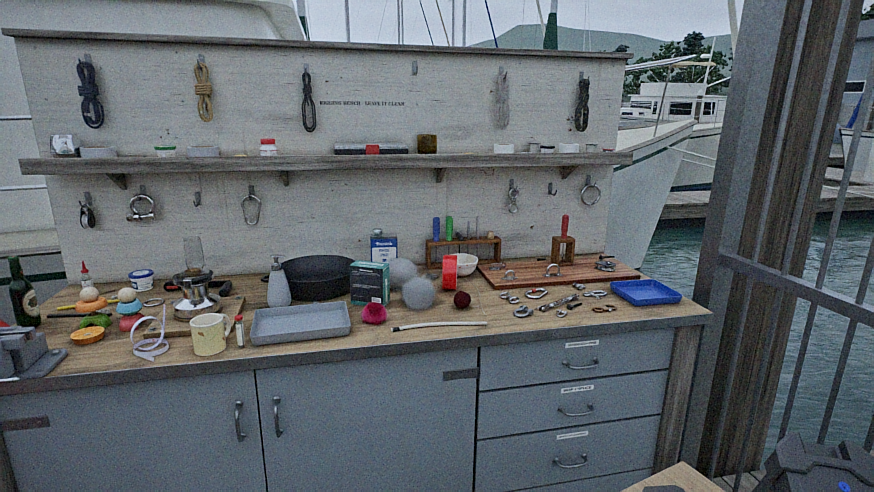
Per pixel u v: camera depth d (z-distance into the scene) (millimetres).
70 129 1639
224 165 1628
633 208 4991
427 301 1601
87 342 1345
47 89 1593
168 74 1657
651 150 4612
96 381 1219
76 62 1590
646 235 5521
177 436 1358
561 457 1694
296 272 1856
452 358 1485
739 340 1642
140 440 1337
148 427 1332
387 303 1639
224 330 1329
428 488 1603
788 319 1990
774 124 1804
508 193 2054
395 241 1877
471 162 1815
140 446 1342
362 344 1365
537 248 2158
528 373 1564
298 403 1412
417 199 1973
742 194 1621
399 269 1738
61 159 1519
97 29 2846
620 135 5021
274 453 1440
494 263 1941
